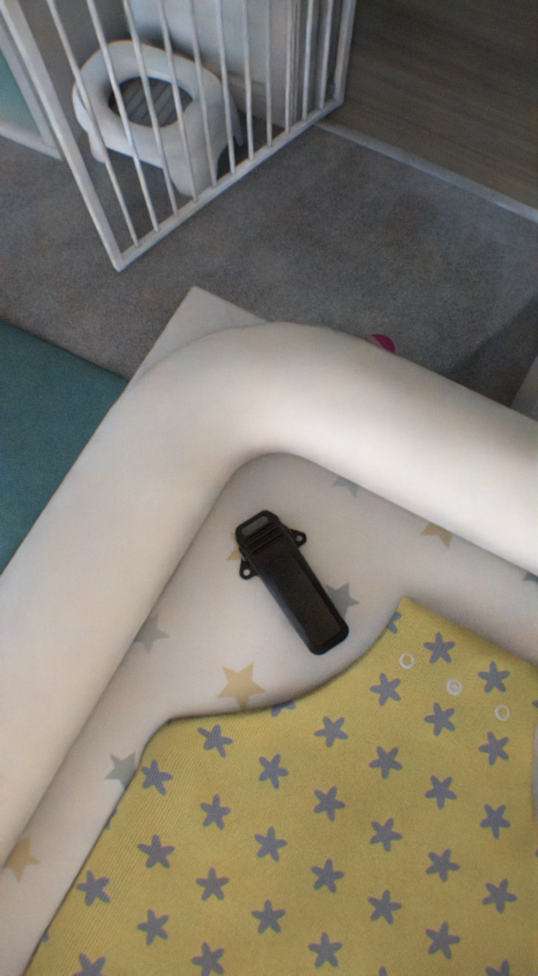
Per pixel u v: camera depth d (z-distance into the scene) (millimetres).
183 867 277
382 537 321
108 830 283
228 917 272
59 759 282
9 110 1406
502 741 291
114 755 294
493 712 294
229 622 310
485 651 301
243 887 275
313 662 305
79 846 283
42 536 282
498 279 1386
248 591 314
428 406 292
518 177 1458
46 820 286
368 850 279
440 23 1586
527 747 289
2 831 262
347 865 278
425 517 315
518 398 1257
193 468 294
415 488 300
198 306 388
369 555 318
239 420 299
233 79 1425
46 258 1399
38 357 1326
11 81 1299
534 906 273
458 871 276
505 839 280
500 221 1425
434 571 316
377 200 1438
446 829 281
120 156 1472
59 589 270
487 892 274
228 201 1437
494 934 270
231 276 1387
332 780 287
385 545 320
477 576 316
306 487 327
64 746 282
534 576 316
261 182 1451
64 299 1372
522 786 285
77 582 271
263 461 331
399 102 1515
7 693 259
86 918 272
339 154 1472
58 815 287
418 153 1474
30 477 1258
